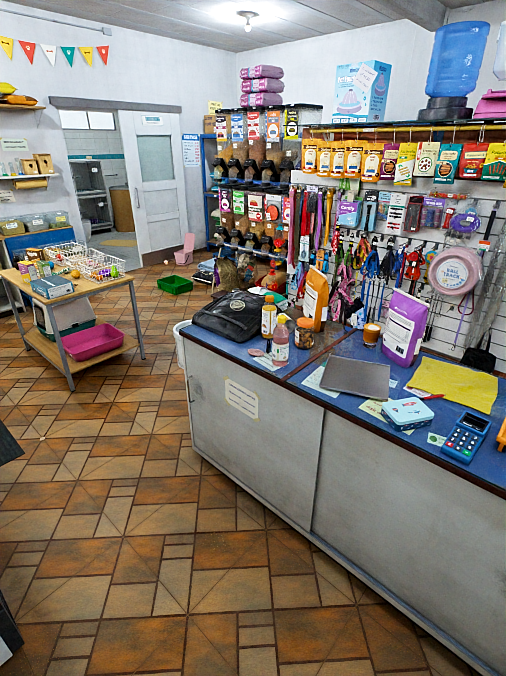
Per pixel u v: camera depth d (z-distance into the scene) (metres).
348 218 2.725
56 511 1.949
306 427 1.447
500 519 1.045
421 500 1.210
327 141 2.592
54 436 2.444
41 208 4.417
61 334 3.241
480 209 2.256
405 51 4.249
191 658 1.395
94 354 3.005
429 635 1.456
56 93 4.163
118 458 2.274
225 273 4.394
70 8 3.794
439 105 2.085
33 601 1.568
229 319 1.768
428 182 2.396
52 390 2.895
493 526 1.067
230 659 1.392
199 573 1.669
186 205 5.961
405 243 2.553
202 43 5.182
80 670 1.364
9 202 4.157
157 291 4.794
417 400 1.254
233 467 1.958
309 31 4.612
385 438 1.191
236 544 1.788
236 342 1.698
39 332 3.408
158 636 1.457
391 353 1.546
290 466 1.609
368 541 1.459
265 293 1.990
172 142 5.372
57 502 1.998
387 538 1.381
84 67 4.287
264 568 1.687
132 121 4.847
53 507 1.971
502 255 2.262
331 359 1.546
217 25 4.375
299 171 3.005
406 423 1.167
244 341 1.699
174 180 5.596
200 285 4.990
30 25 3.809
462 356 2.642
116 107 4.632
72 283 2.626
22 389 2.908
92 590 1.606
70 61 4.143
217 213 6.126
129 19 4.152
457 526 1.151
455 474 1.065
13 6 3.666
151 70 4.869
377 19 4.170
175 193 5.691
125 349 3.127
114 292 4.766
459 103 2.058
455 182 2.294
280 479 1.697
